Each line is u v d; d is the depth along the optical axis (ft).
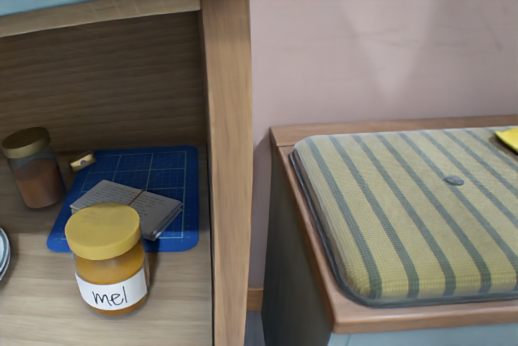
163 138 2.108
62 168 2.073
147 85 1.972
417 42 1.674
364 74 1.806
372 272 0.994
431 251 0.993
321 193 1.338
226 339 0.774
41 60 1.994
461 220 1.061
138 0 0.476
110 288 1.110
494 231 0.994
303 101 1.938
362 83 1.831
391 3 1.615
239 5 0.458
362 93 1.856
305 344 1.364
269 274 2.281
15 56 2.004
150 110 2.039
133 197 1.639
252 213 2.336
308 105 1.944
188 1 0.467
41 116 2.160
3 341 1.168
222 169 0.578
